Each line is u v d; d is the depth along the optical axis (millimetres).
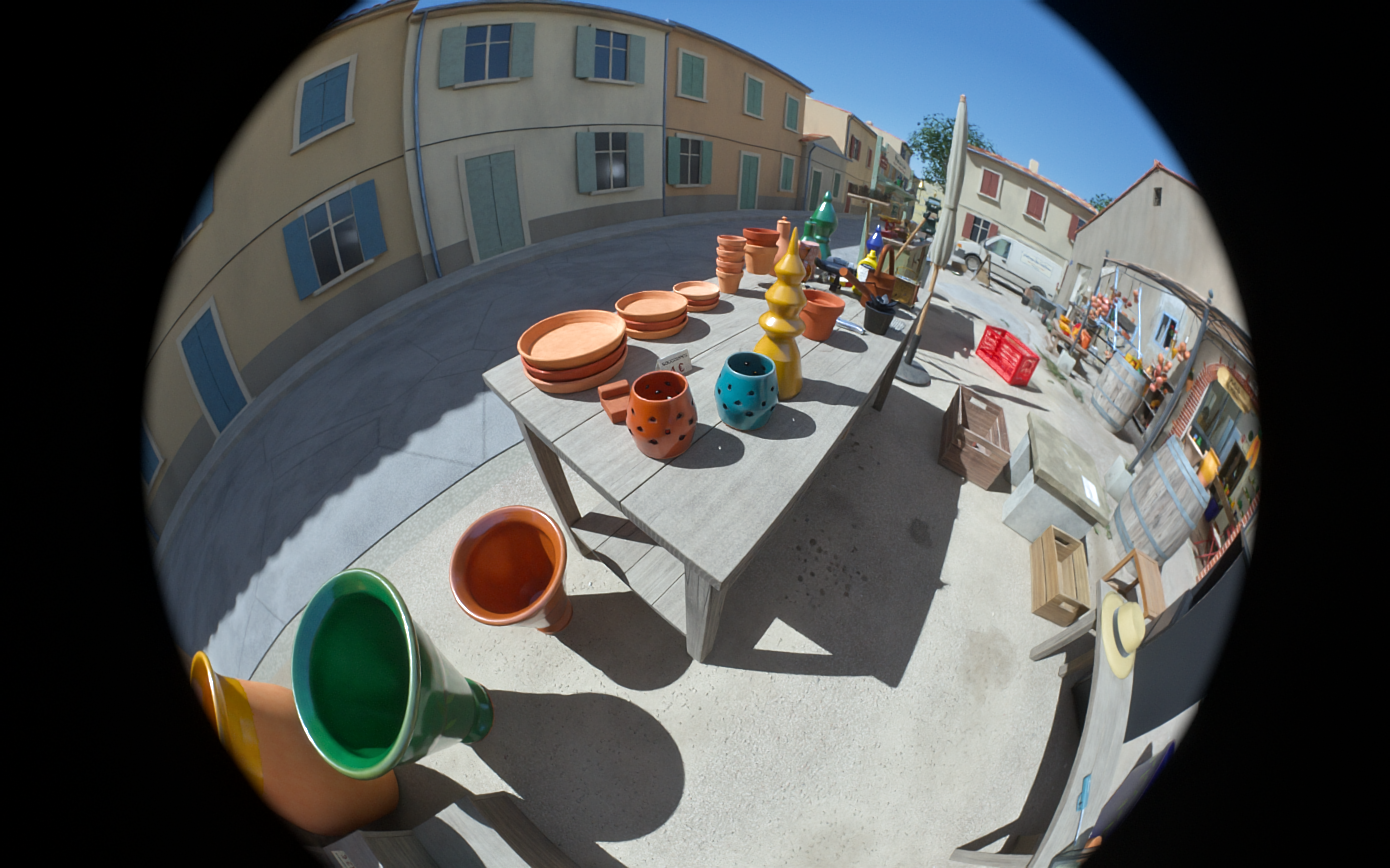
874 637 1022
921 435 1829
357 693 433
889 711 815
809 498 1483
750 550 417
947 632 993
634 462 515
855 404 644
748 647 1022
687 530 433
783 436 567
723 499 471
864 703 852
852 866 409
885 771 659
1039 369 2942
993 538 1286
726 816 606
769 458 530
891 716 801
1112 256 3258
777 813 606
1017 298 6825
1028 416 1394
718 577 387
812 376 709
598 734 785
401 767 497
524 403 617
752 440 558
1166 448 681
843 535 1344
